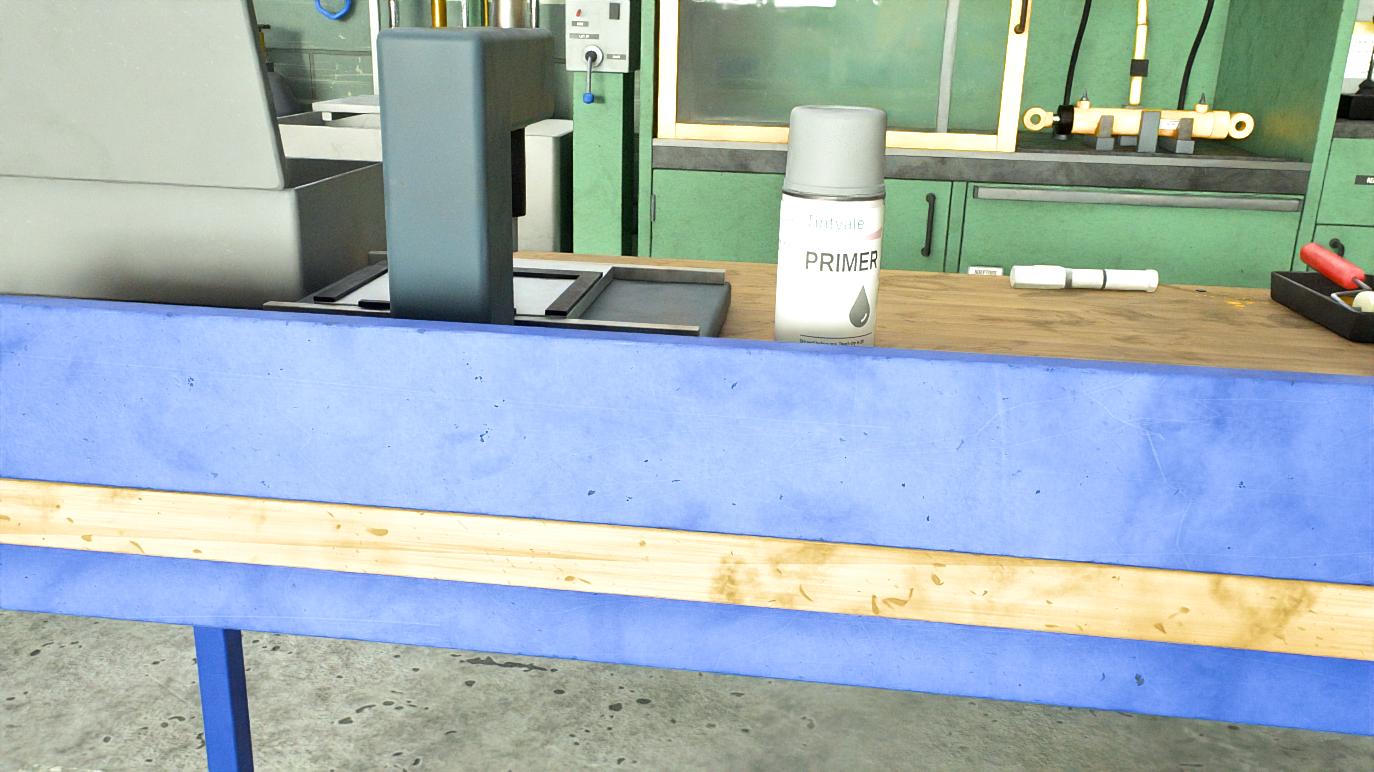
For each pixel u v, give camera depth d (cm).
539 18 320.7
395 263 76.8
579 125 276.5
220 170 95.2
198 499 63.2
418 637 67.5
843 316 73.9
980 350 94.8
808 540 59.5
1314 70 248.9
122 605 69.4
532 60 85.9
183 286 100.9
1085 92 281.2
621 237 283.3
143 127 94.2
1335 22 240.2
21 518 64.9
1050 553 57.8
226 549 63.9
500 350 58.4
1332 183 247.4
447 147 74.0
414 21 336.4
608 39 268.8
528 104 85.6
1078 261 258.8
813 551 59.4
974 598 59.1
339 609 67.6
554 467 59.9
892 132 256.7
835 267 72.8
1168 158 250.0
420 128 73.9
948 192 257.9
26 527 65.1
